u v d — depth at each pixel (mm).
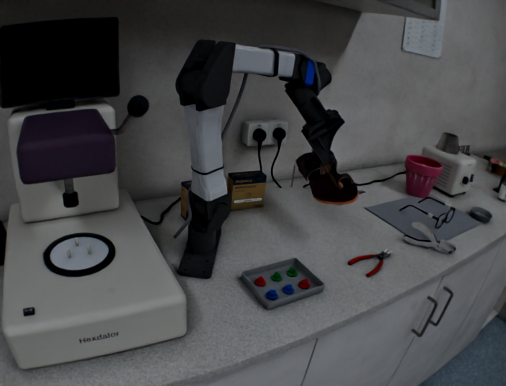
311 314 681
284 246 895
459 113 1675
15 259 588
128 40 855
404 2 790
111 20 659
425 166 1154
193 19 906
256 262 827
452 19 1370
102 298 534
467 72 1578
